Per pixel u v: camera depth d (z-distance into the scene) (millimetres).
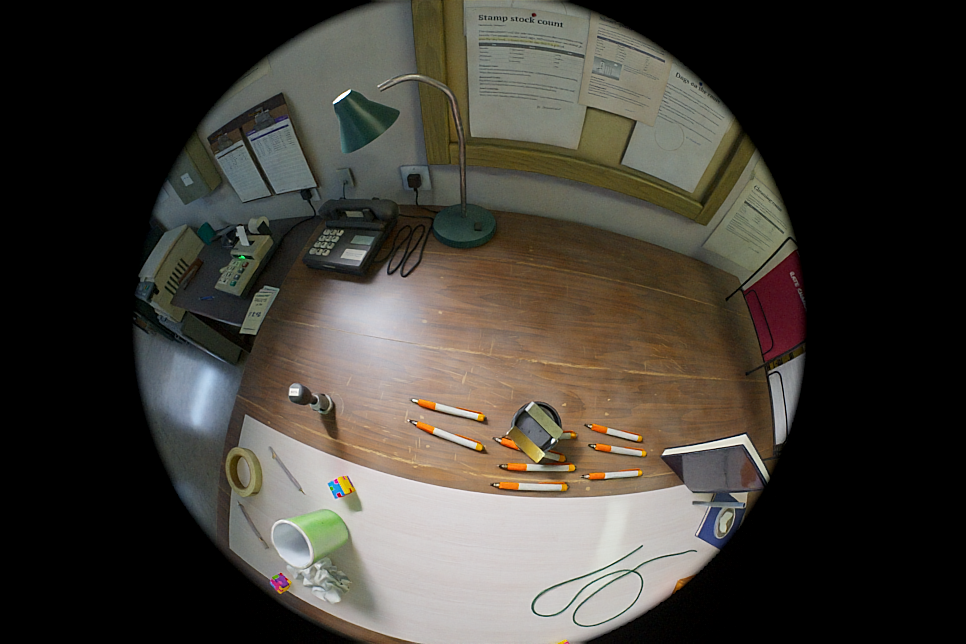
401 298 534
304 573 238
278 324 507
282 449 374
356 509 335
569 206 644
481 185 640
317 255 548
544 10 187
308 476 355
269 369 453
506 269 569
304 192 655
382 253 599
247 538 259
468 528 327
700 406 401
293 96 368
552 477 366
